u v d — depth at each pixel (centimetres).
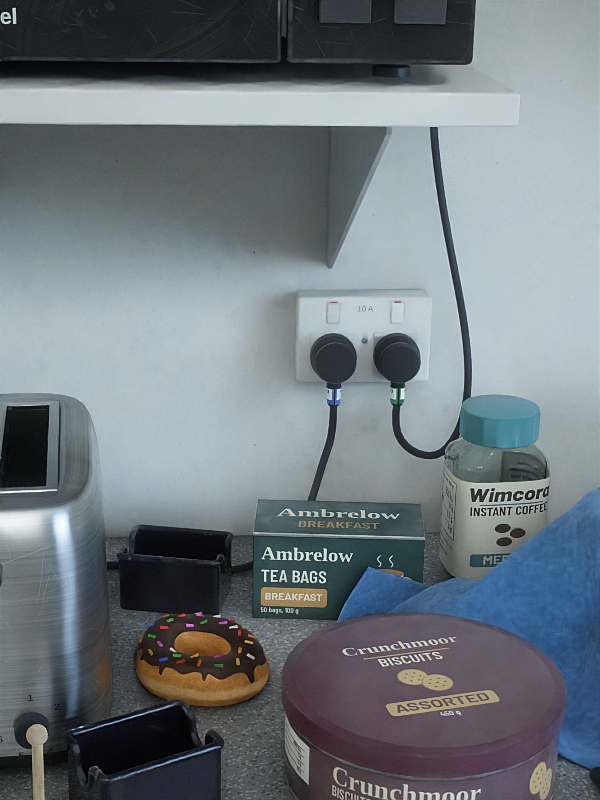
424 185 127.5
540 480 123.1
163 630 110.2
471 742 90.0
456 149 126.7
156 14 83.8
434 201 128.0
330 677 97.2
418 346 128.6
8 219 125.7
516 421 120.9
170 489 135.0
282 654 115.4
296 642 117.3
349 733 90.8
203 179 125.8
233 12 84.1
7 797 96.5
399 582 119.2
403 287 130.4
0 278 127.3
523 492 122.9
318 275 129.4
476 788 90.2
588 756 101.4
